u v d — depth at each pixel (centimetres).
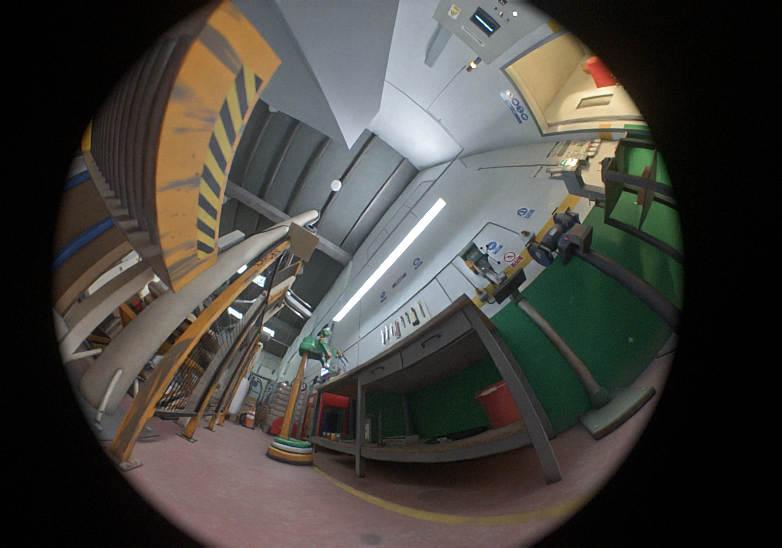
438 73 104.8
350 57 20.3
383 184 645.9
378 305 294.9
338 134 73.4
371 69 31.6
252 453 51.4
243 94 11.8
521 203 112.2
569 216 48.3
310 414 237.7
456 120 185.4
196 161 13.9
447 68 88.0
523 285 88.2
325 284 981.4
